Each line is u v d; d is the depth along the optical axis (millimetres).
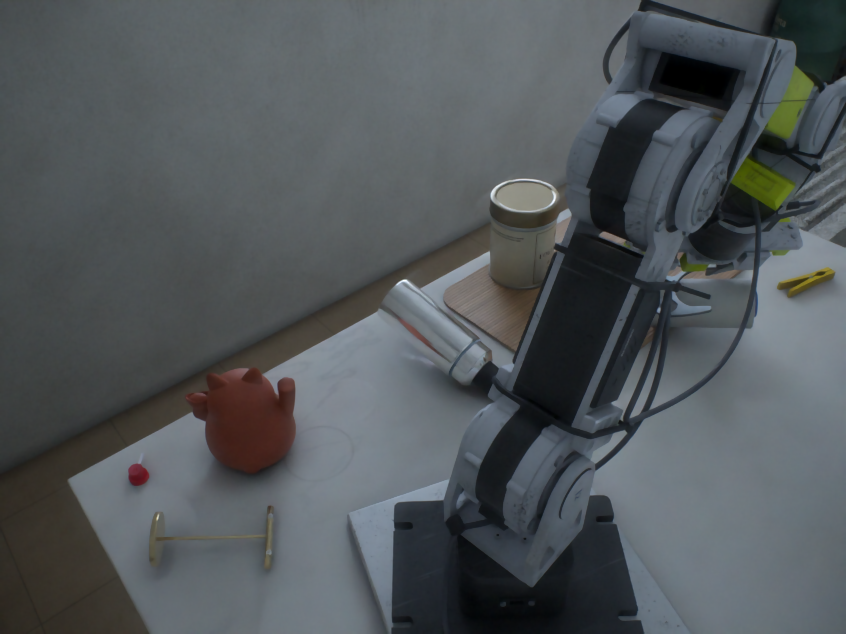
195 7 1548
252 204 1894
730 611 533
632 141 369
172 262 1823
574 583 531
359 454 662
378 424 689
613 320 415
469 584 486
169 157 1679
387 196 2200
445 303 823
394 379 735
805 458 637
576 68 2485
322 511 616
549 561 471
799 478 621
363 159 2065
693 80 454
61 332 1720
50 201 1552
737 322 724
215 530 606
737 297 716
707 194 383
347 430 685
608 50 471
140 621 1490
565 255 431
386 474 643
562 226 932
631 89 423
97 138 1550
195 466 659
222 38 1620
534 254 801
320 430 686
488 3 2080
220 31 1609
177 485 644
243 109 1741
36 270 1607
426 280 2347
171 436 689
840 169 1118
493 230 808
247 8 1624
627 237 403
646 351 751
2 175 1464
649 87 421
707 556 568
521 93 2365
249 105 1746
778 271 846
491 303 817
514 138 2455
